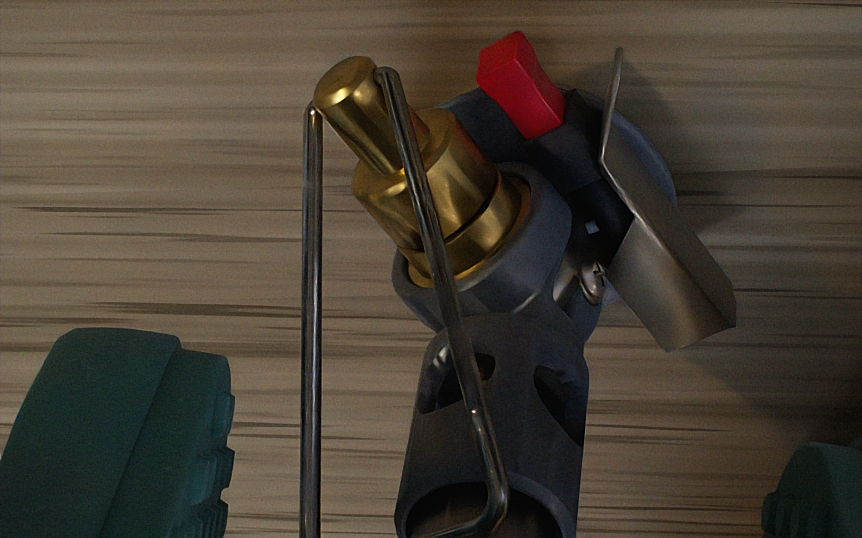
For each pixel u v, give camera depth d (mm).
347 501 224
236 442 219
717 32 174
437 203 162
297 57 182
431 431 154
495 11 176
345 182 191
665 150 184
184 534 104
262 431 217
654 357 202
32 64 186
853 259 190
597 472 215
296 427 216
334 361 208
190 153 191
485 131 177
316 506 152
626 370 204
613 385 206
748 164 184
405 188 161
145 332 123
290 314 205
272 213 195
